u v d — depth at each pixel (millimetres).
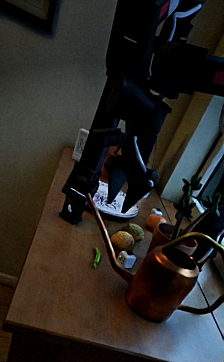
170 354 532
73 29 1076
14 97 1234
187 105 1227
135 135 524
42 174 1458
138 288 561
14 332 473
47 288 547
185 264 587
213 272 872
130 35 560
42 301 516
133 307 583
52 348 519
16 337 500
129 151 538
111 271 672
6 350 1598
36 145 1364
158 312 563
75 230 759
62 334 476
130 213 950
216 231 724
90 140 671
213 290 784
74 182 730
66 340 482
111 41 563
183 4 645
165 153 1355
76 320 511
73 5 1032
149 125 508
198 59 451
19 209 1598
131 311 586
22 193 1533
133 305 582
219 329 654
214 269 892
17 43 1111
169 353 533
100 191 1020
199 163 1168
